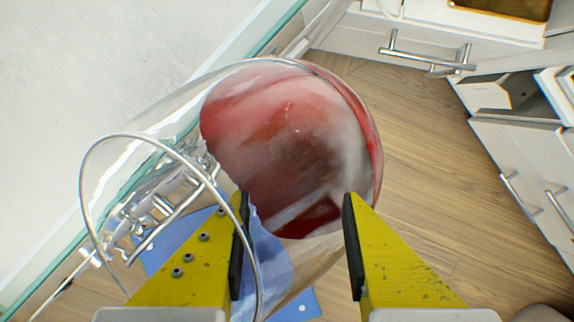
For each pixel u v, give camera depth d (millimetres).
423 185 1271
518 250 1310
